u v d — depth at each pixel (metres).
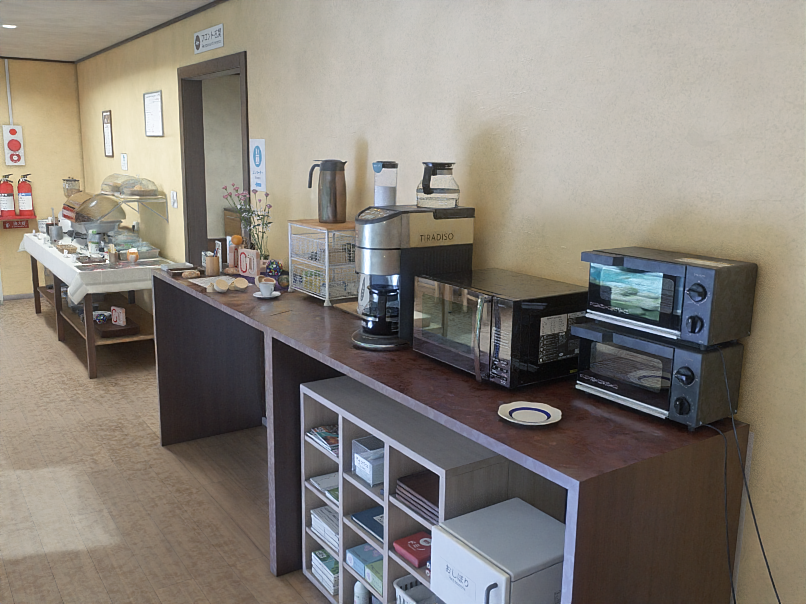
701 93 1.868
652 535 1.667
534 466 1.596
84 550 3.068
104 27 5.522
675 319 1.776
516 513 2.079
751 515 1.867
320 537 2.789
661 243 2.010
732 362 1.785
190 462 3.931
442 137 2.765
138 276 5.340
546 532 1.978
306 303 3.142
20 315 7.209
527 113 2.384
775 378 1.779
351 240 3.312
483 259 2.637
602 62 2.116
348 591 2.670
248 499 3.530
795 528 1.775
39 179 7.877
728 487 1.814
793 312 1.727
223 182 9.003
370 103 3.155
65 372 5.441
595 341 1.962
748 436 1.853
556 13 2.241
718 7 1.808
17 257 7.886
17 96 7.632
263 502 3.502
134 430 4.359
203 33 4.691
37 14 5.001
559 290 2.105
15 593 2.769
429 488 2.269
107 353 5.948
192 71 4.899
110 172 7.104
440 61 2.730
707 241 1.894
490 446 1.715
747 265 1.753
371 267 2.387
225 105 8.855
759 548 1.858
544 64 2.302
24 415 4.574
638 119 2.033
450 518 2.092
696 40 1.865
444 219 2.454
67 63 7.837
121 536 3.181
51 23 5.371
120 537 3.173
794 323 1.728
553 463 1.575
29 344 6.180
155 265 5.412
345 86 3.313
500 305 1.995
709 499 1.775
